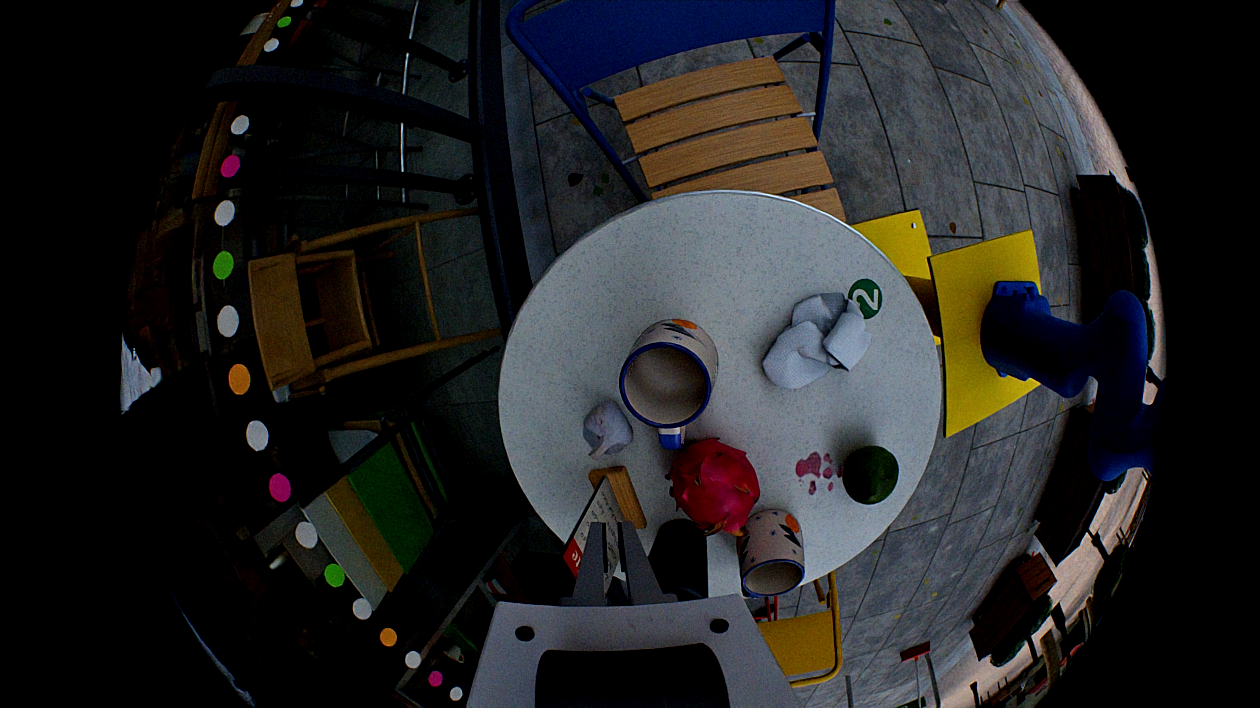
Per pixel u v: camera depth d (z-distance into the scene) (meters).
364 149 0.807
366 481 0.610
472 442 1.454
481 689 0.055
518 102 0.973
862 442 0.360
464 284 1.229
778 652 0.526
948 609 1.260
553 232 1.105
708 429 0.394
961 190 0.736
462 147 1.062
